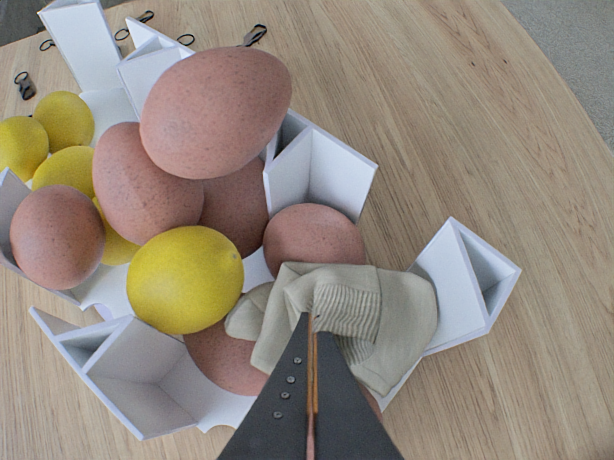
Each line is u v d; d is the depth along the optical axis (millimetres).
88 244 197
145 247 190
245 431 124
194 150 163
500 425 251
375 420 131
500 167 338
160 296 176
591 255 306
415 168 333
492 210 320
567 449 240
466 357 272
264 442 121
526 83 385
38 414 241
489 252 181
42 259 180
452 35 408
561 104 377
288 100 187
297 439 123
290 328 202
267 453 116
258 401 138
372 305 195
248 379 203
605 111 1395
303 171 234
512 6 1643
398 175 330
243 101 162
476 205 321
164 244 182
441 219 315
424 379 266
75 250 189
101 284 273
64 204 186
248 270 281
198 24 402
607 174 343
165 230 204
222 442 245
